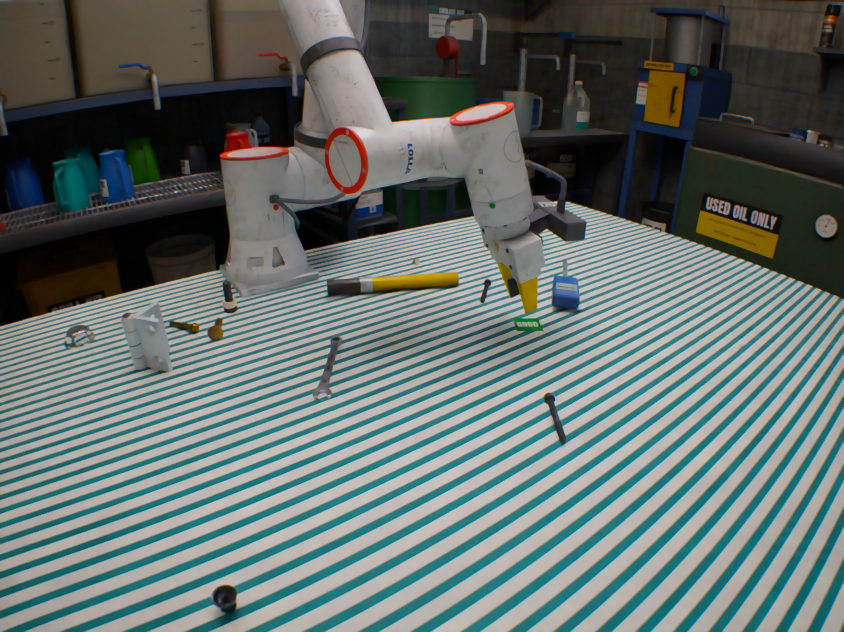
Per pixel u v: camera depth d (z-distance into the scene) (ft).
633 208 10.207
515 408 1.878
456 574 1.238
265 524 1.365
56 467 1.483
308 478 1.538
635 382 2.030
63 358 2.098
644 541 1.311
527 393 1.964
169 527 1.323
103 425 1.703
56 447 1.571
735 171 6.586
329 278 2.955
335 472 1.567
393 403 1.898
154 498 1.416
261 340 2.299
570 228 2.036
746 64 7.336
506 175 1.922
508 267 2.170
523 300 2.262
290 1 1.843
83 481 1.444
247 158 2.476
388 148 1.876
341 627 1.091
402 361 2.162
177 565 1.210
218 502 1.426
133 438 1.654
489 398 1.934
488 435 1.740
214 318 2.485
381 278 2.758
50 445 1.576
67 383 1.925
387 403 1.897
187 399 1.877
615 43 8.730
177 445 1.640
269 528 1.353
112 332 2.332
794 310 2.682
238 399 1.892
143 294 2.736
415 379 2.043
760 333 2.419
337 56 1.843
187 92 5.404
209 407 1.839
